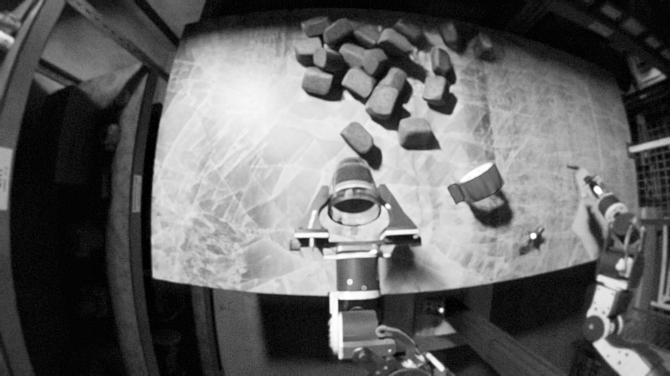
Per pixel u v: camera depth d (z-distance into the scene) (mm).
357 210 370
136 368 570
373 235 508
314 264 500
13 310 204
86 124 612
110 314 591
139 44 1050
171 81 545
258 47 554
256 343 1171
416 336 729
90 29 682
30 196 502
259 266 499
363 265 267
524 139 534
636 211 514
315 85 508
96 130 662
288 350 1169
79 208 630
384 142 529
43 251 541
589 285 1196
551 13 726
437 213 513
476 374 1143
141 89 677
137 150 675
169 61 1352
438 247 505
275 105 537
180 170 520
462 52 558
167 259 497
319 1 818
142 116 687
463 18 680
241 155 524
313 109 536
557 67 564
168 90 543
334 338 235
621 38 432
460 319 571
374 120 534
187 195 514
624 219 279
